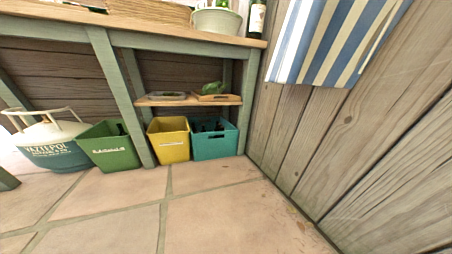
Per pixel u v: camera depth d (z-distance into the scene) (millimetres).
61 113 861
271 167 753
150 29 473
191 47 562
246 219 557
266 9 605
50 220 519
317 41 371
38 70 727
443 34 229
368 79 325
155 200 627
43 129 655
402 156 293
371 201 356
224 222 541
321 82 403
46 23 412
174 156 857
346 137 387
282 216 577
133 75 824
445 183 249
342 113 387
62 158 695
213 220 547
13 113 572
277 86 614
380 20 293
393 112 295
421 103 260
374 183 345
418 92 261
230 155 1000
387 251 341
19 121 796
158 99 685
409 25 259
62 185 682
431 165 260
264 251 455
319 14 267
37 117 807
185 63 927
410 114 274
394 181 311
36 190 646
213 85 794
